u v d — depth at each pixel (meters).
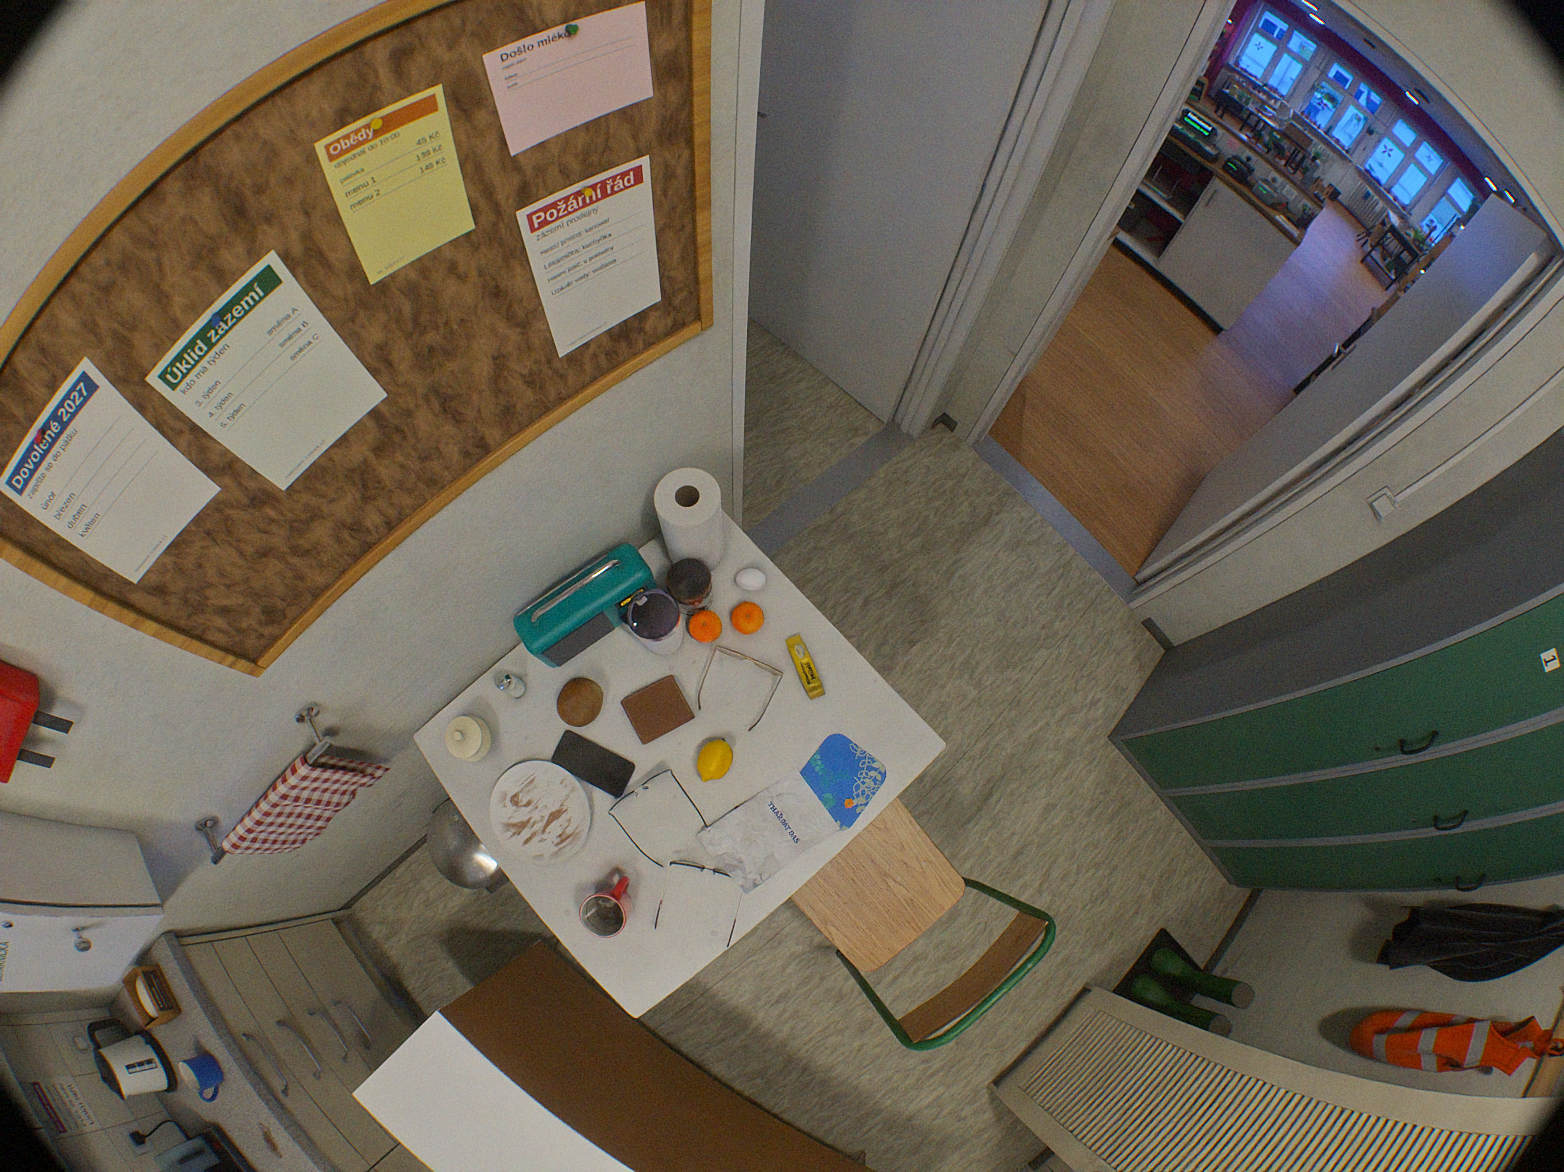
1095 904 1.621
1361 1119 0.302
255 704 0.579
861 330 1.904
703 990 1.465
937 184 1.244
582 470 0.845
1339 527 1.077
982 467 2.174
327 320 0.352
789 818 0.991
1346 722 0.893
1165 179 2.602
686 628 1.104
